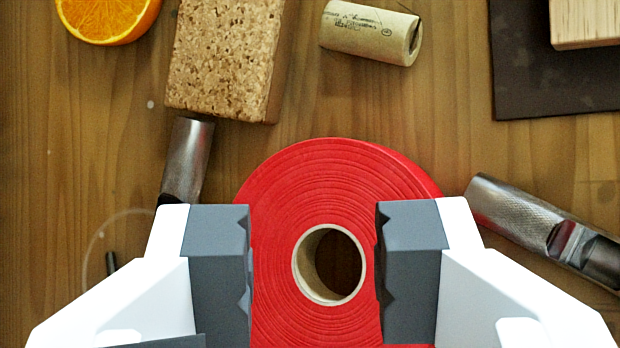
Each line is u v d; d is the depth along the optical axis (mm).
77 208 508
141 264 112
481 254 113
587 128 383
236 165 461
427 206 125
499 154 400
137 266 111
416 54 413
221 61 433
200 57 438
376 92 427
